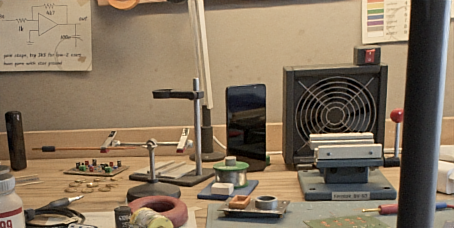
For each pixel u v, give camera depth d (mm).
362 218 797
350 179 947
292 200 939
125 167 1184
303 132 1115
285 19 1185
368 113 1080
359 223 781
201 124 1268
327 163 925
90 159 1286
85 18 1243
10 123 1203
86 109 1298
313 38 1186
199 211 918
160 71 1251
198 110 1046
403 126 332
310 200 930
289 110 1067
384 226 765
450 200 882
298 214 868
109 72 1268
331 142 989
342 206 888
